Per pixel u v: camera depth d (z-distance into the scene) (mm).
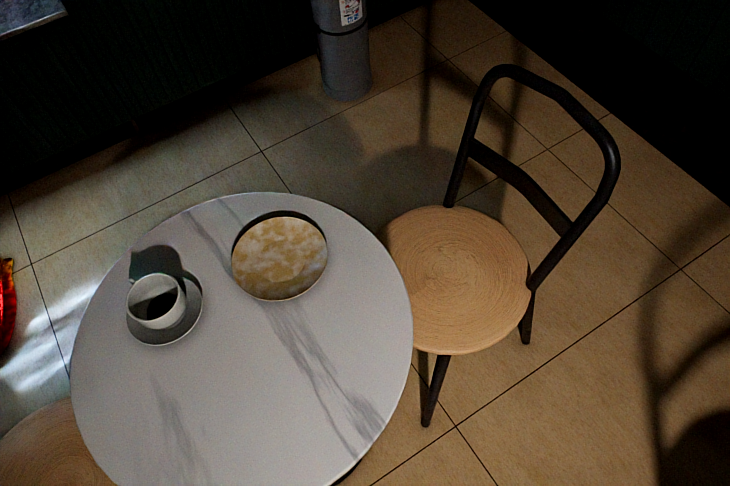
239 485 807
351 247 1016
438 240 1316
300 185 2007
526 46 2340
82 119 1982
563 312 1682
